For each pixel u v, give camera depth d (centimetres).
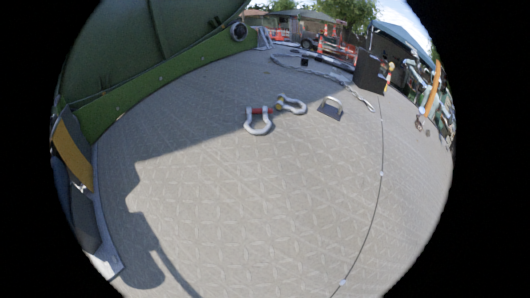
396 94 65.0
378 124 40.7
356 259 14.3
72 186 9.9
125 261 11.8
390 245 12.5
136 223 20.6
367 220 19.8
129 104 53.8
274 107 47.2
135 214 22.1
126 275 8.4
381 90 56.4
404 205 18.0
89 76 27.6
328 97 42.5
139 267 12.5
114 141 39.8
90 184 21.2
